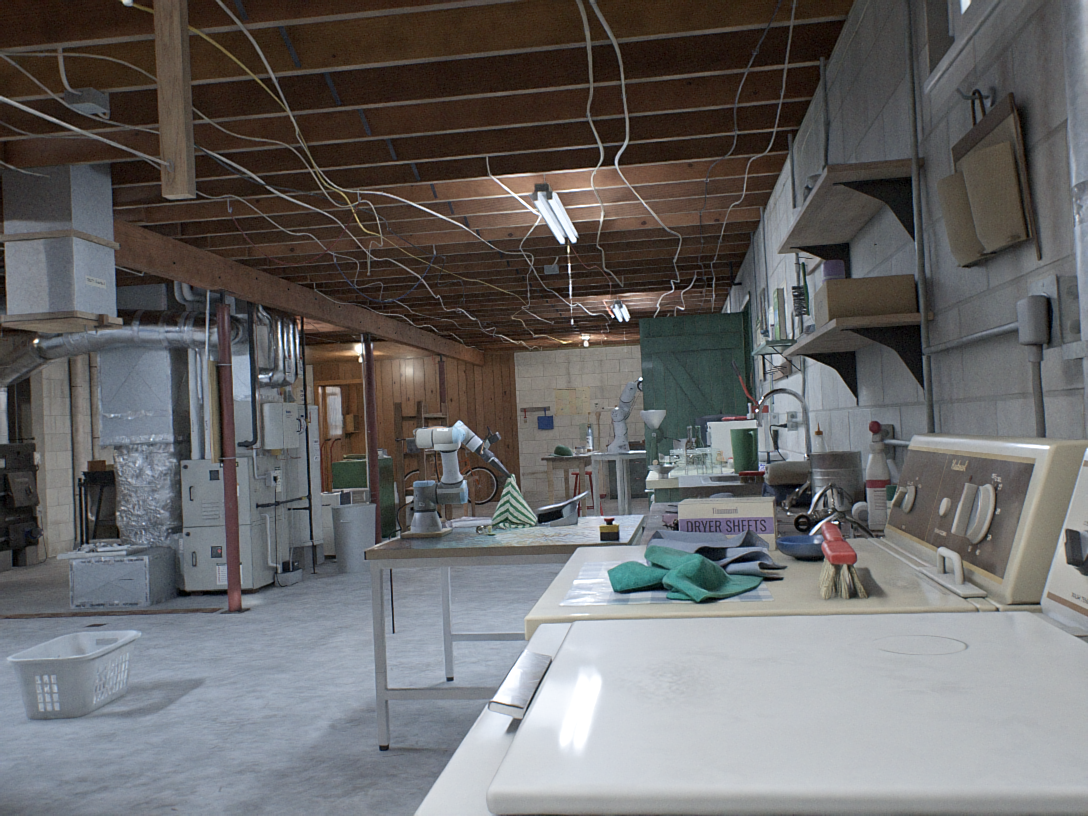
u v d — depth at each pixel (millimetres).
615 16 3318
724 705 741
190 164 2184
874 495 2411
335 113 4289
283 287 7866
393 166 5091
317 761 3580
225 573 7578
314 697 4466
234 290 6977
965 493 1313
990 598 1210
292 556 8891
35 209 4485
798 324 4753
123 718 4292
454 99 3837
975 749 622
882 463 2421
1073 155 1224
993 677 784
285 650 5498
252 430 7629
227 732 3999
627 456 8500
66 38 3136
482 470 16077
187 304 7749
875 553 1638
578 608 1274
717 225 6878
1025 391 1750
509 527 4233
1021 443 1263
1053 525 1159
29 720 4346
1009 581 1168
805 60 3632
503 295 9545
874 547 1711
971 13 2092
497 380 16076
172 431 7789
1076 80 1211
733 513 1746
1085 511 1058
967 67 1981
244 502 7572
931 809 561
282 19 3044
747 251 7619
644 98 4114
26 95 3593
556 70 3753
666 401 8367
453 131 4241
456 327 12508
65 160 4449
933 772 586
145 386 7827
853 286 2412
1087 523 1046
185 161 2168
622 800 584
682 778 595
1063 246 1552
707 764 617
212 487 7609
